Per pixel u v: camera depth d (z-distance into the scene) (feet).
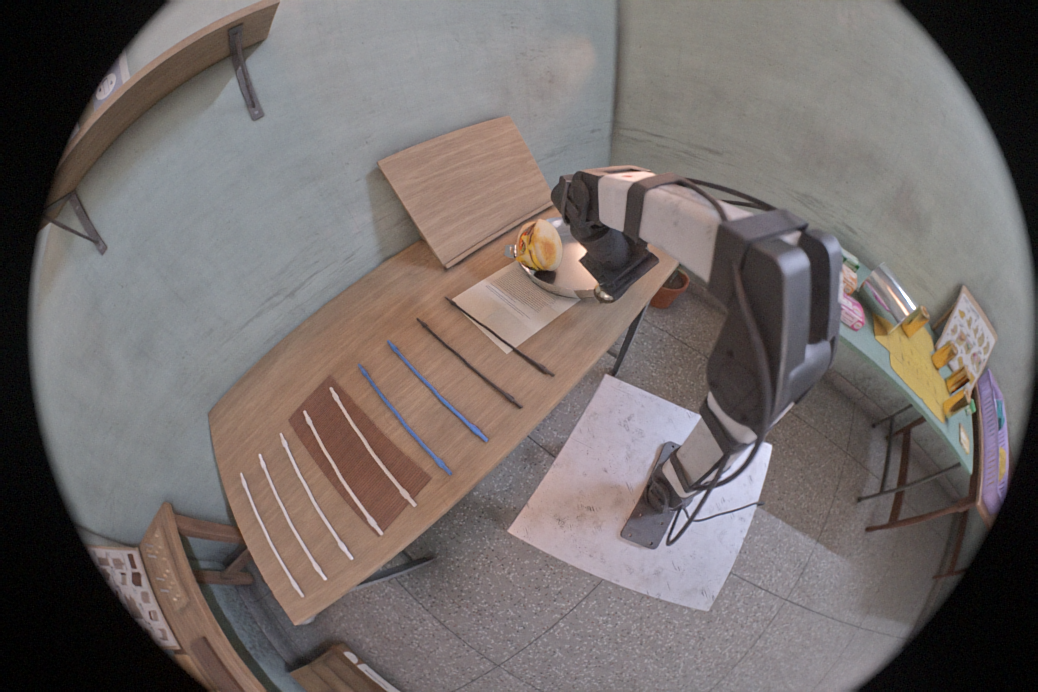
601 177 0.829
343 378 1.783
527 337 1.921
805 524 2.484
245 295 1.634
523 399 1.657
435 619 2.275
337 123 1.492
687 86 2.727
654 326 4.953
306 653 1.377
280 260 1.769
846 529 2.132
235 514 1.075
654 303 5.116
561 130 3.277
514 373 1.764
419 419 1.599
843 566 1.711
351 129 1.607
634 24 2.343
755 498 1.244
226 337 1.608
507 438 1.517
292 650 1.314
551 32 2.062
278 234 1.648
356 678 1.296
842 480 2.704
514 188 2.626
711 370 0.583
